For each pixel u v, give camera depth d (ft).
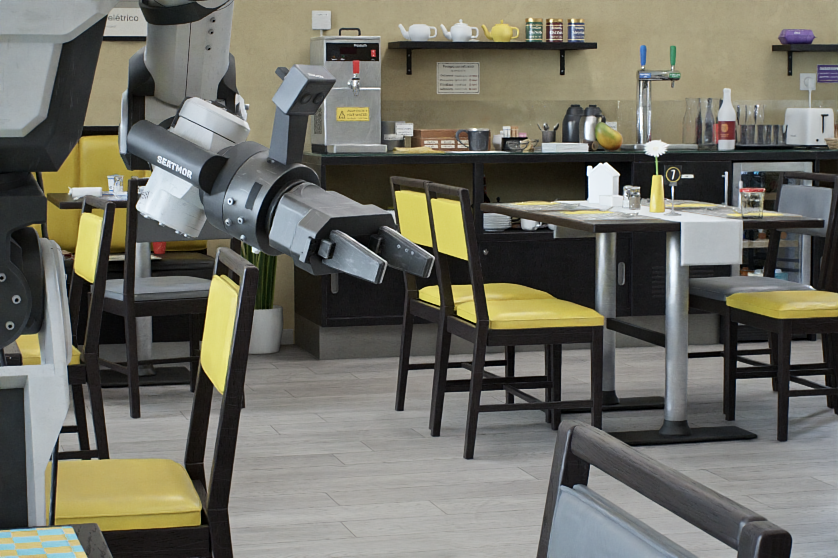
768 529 4.051
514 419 21.715
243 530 16.173
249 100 27.865
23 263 6.007
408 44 27.728
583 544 4.996
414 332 27.009
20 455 5.995
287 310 28.324
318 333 26.701
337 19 28.105
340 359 26.705
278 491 17.774
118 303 22.059
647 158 27.502
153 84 6.401
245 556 15.255
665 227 19.227
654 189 20.786
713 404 22.731
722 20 29.776
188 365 26.132
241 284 10.361
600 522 4.929
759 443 20.167
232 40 27.712
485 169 28.952
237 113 6.440
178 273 26.215
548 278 27.321
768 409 22.355
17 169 5.849
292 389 23.974
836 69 30.377
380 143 27.342
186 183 5.609
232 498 17.465
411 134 27.678
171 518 10.399
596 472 18.640
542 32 28.547
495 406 19.334
